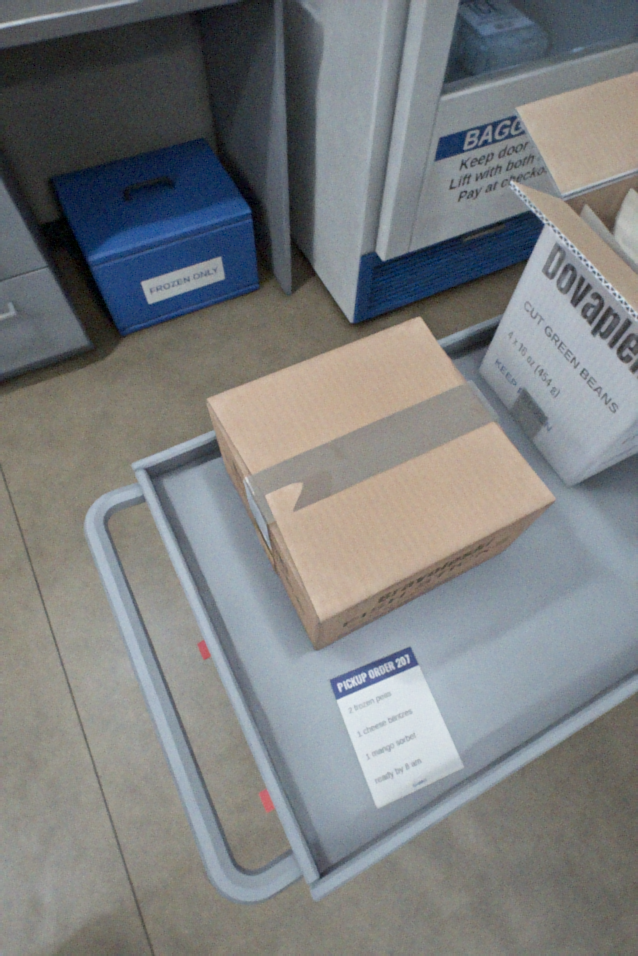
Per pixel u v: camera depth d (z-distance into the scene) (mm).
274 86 1319
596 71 1347
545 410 622
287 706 529
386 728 524
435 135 1275
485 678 550
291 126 1620
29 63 1491
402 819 494
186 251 1642
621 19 1414
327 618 423
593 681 554
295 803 495
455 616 575
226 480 629
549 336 568
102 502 576
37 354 1585
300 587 436
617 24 1428
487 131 1339
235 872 446
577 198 498
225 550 593
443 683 546
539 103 502
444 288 1893
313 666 546
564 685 551
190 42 1630
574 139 499
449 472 482
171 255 1628
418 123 1225
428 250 1695
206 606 566
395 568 442
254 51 1339
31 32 986
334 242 1684
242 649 550
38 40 1000
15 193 1379
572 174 490
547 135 495
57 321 1525
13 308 1401
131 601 535
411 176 1343
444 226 1555
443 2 1028
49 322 1515
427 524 460
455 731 527
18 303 1423
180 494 618
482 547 498
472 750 521
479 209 1566
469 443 496
